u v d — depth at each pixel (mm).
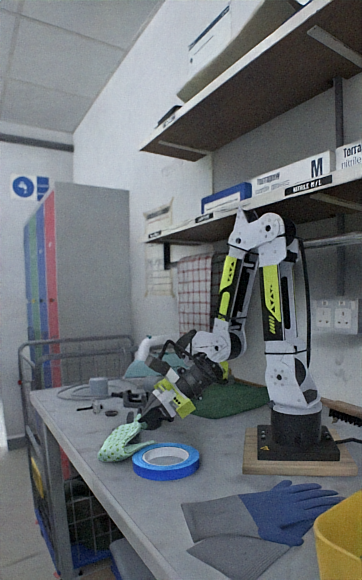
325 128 931
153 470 591
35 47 1831
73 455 712
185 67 1456
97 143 2418
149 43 1705
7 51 1845
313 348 1039
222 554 402
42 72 2059
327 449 627
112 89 2141
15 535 1792
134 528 467
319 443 655
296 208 843
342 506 336
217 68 877
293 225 661
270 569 383
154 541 435
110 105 2182
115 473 616
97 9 1593
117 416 927
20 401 2896
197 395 765
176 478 596
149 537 443
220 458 677
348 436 766
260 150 1141
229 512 486
